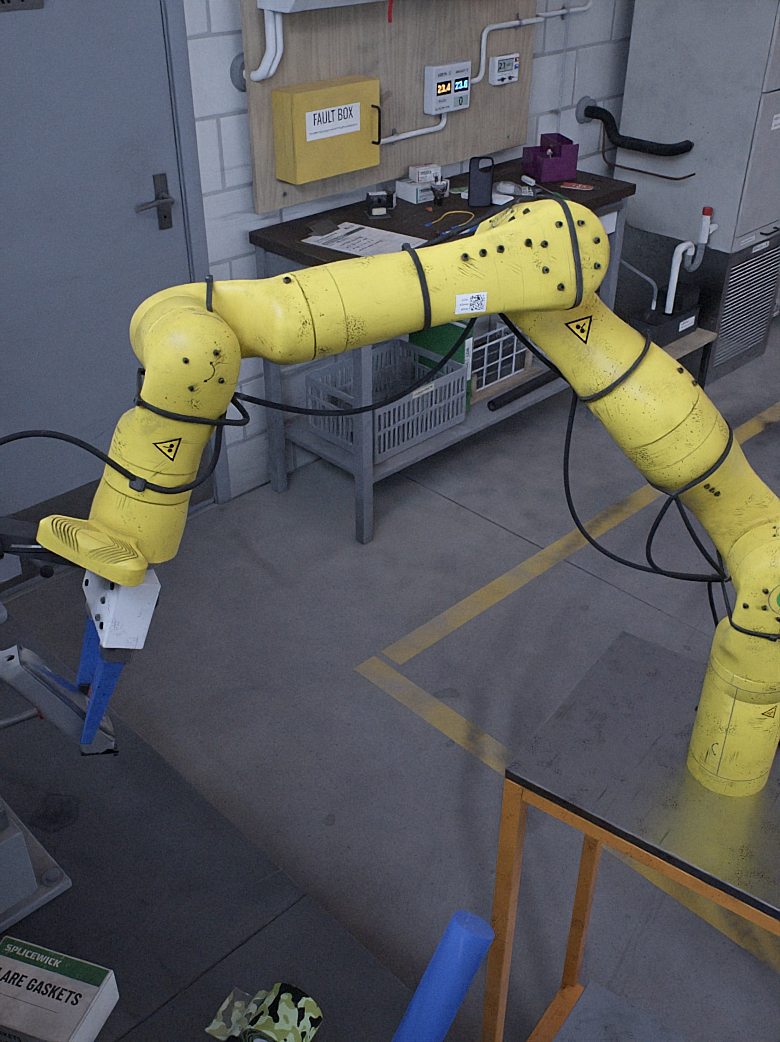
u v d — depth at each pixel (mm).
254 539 3248
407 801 2368
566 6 3629
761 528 1049
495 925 1368
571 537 3266
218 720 2582
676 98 3781
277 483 3453
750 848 1118
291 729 2557
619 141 3826
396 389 3367
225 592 3020
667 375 933
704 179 3823
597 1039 1644
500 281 826
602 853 2251
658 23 3722
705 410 948
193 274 2987
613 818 1151
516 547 3219
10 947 998
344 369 3574
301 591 3025
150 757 1264
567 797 1176
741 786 1169
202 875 1122
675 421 933
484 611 2951
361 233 2988
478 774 2438
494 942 1387
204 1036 972
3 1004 950
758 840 1127
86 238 2713
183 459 796
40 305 2697
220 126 2846
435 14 3146
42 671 866
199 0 2654
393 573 3102
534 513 3381
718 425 959
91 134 2609
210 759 2473
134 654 2789
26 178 2537
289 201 3039
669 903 2146
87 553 777
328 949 1048
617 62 3952
